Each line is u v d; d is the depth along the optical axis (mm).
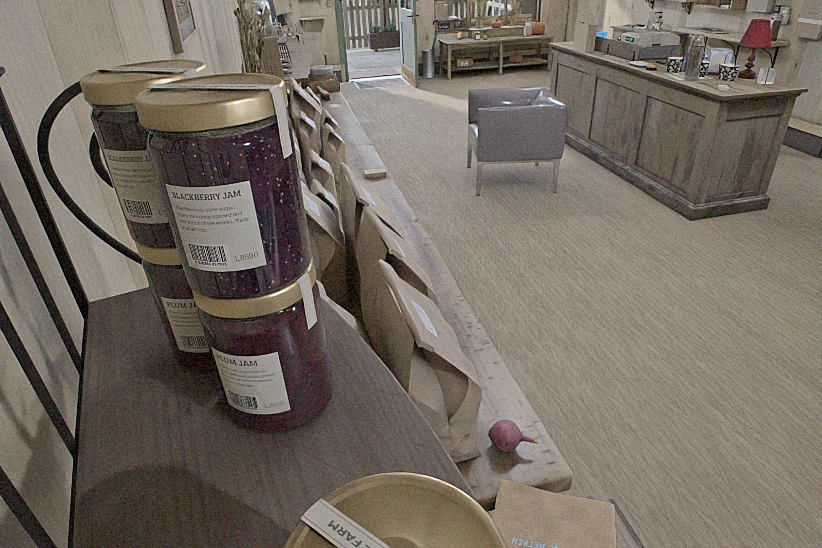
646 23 7006
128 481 357
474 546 188
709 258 3427
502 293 3171
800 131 5067
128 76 349
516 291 3184
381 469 359
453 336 1241
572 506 1116
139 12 1120
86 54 764
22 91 553
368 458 368
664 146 4096
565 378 2531
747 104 3531
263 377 359
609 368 2578
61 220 604
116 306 542
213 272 317
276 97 291
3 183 490
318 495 343
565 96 5424
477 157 4245
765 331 2767
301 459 369
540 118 4079
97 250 698
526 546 1044
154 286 414
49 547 295
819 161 4858
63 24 692
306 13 7891
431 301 1352
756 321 2843
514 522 1090
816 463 2050
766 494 1946
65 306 580
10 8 550
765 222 3834
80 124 705
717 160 3722
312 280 361
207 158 279
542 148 4205
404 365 1078
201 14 2156
